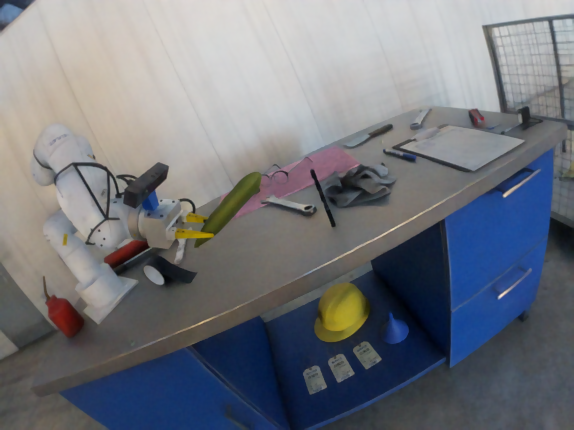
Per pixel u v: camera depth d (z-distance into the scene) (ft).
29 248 7.537
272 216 2.340
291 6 6.645
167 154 7.681
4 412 5.169
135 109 6.932
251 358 2.887
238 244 2.157
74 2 5.024
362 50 7.572
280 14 6.699
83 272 2.029
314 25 7.010
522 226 2.043
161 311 1.768
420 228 1.576
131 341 1.538
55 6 4.863
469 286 2.138
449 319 2.303
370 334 3.444
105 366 1.509
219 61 6.954
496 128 2.044
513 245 2.106
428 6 7.195
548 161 1.835
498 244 2.032
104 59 6.084
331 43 7.330
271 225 2.203
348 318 3.568
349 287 3.790
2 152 6.070
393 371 2.844
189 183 8.172
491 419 2.203
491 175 1.556
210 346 2.095
